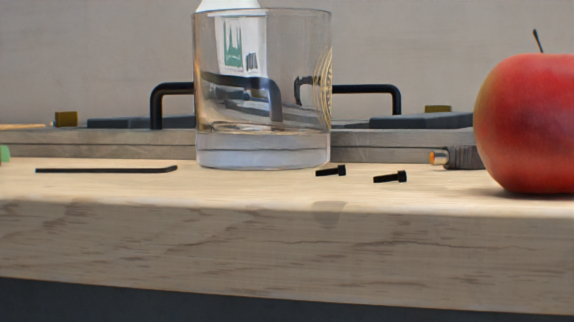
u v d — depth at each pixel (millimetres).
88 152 672
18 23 1279
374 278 369
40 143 688
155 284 404
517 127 371
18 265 428
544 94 368
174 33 1196
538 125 367
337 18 1120
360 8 1110
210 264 394
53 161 644
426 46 1085
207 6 1041
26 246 426
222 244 391
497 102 378
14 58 1285
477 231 354
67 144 679
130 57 1220
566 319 364
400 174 455
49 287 447
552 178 373
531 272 348
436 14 1079
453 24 1073
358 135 594
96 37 1236
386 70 1104
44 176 517
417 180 468
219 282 393
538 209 347
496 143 379
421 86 1090
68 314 444
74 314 443
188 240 396
